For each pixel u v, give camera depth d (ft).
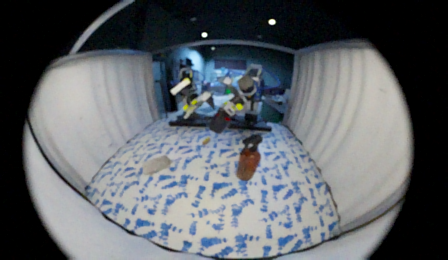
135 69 1.706
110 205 0.861
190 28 7.864
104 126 1.410
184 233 0.788
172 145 2.019
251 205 1.069
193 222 0.903
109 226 0.482
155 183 1.287
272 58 18.481
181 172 1.476
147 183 1.271
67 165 0.603
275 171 1.478
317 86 1.329
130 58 1.340
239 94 1.372
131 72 1.619
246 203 1.094
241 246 0.678
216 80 20.221
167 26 4.498
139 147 1.963
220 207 1.063
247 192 1.217
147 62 1.947
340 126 0.954
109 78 1.138
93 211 0.568
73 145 0.751
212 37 12.249
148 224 0.805
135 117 2.269
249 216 0.957
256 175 1.434
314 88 1.421
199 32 9.687
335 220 0.626
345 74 0.543
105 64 0.842
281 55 17.194
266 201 1.094
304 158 1.690
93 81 0.799
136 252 0.279
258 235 0.762
